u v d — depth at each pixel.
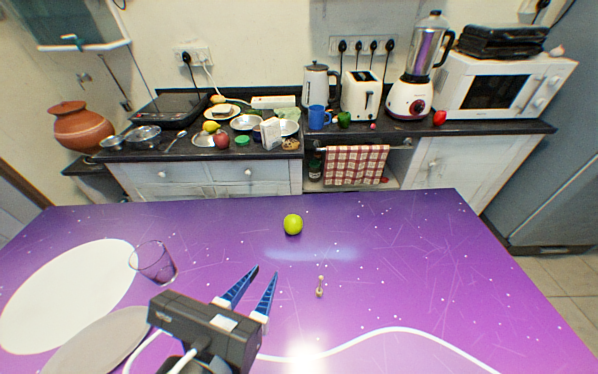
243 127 1.096
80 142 1.173
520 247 1.402
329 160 1.087
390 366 0.507
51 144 1.310
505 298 0.611
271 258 0.714
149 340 0.291
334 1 1.082
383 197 0.908
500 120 1.108
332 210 0.861
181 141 1.011
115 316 0.580
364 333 0.556
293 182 1.064
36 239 0.784
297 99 1.359
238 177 1.042
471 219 0.816
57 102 1.347
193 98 1.234
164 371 0.240
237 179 1.051
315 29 1.158
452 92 1.042
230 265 0.698
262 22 1.135
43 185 1.264
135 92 1.362
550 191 1.132
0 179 1.114
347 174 1.156
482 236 0.761
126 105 1.357
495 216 1.455
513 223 1.333
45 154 1.278
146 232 0.798
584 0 0.982
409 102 1.042
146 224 0.826
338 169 1.126
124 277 0.675
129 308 0.589
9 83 1.125
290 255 0.720
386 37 1.156
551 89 0.998
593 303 1.265
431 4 1.095
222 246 0.750
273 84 1.341
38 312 0.606
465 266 0.682
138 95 1.375
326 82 1.115
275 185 1.080
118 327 0.568
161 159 0.933
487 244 0.738
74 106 1.159
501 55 0.959
